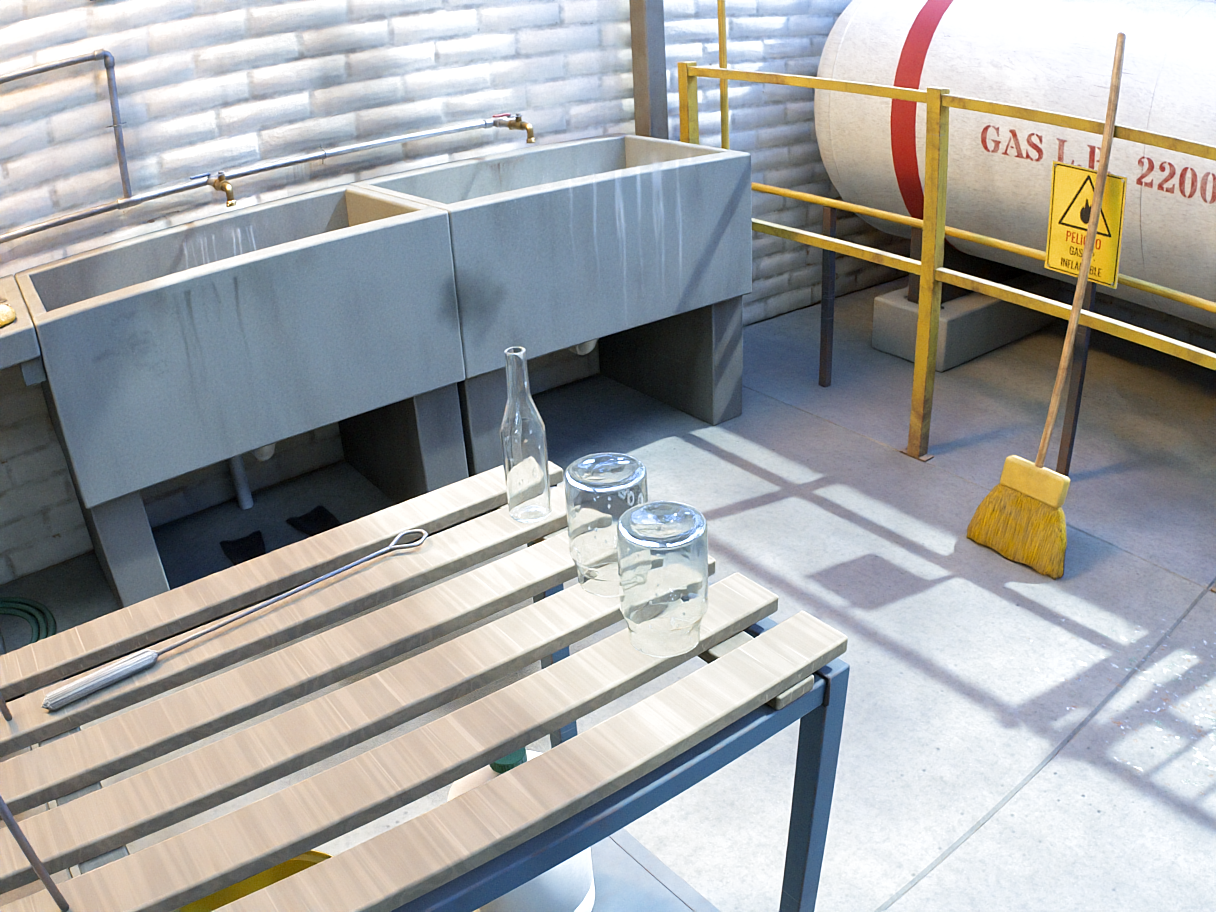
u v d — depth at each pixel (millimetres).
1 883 582
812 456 2785
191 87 2211
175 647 834
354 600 912
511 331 2378
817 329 3700
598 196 2392
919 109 2863
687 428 2980
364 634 862
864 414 3017
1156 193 2324
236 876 618
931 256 2468
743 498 2593
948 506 2501
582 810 711
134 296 1775
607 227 2443
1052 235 2155
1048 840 1489
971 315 3283
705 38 3157
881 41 2949
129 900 578
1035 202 2681
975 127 2723
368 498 2679
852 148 3148
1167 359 3362
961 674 1907
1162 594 2079
